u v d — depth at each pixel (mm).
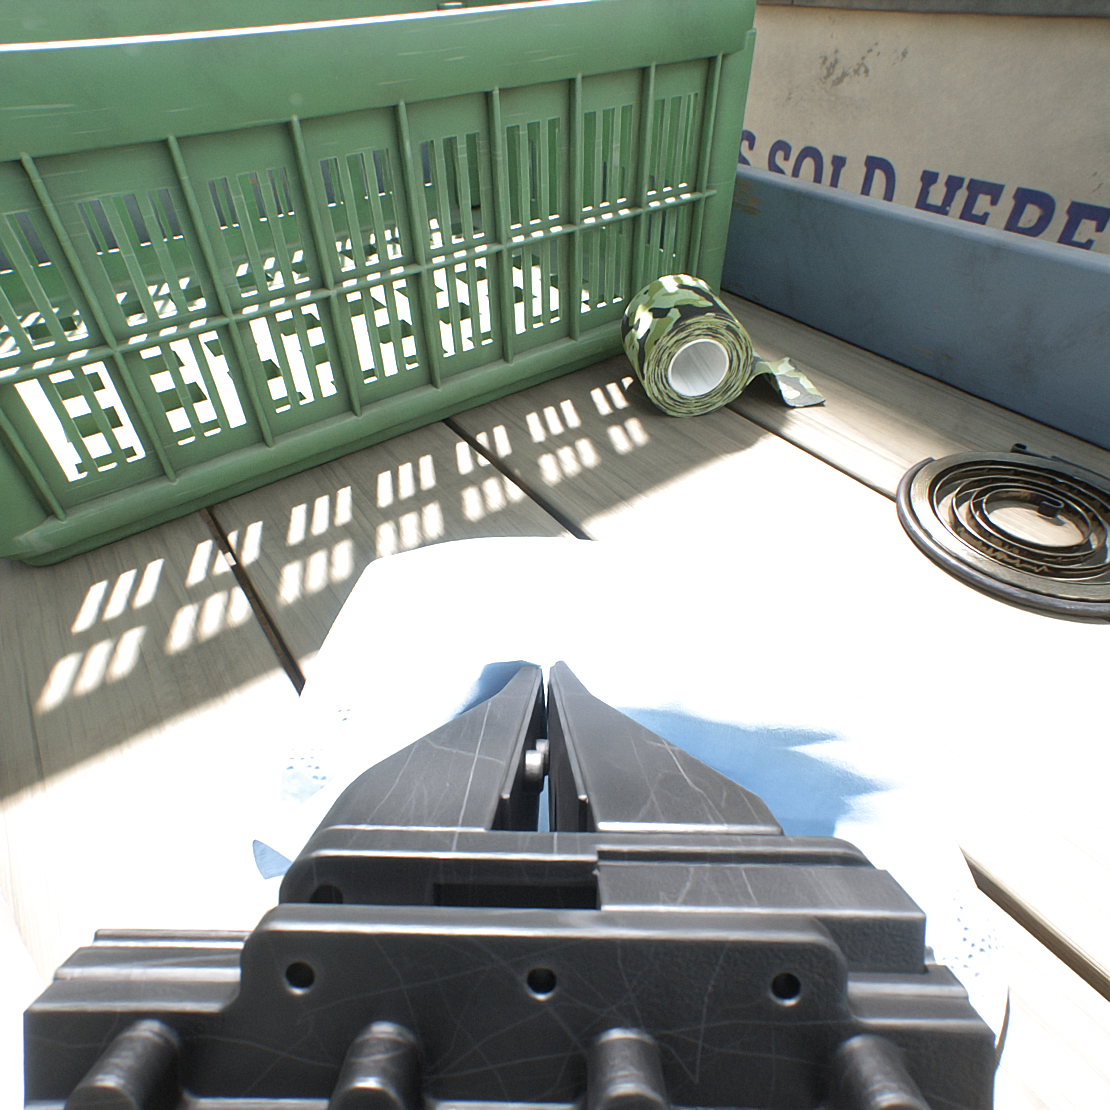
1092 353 324
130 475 291
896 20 1236
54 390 259
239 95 238
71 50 210
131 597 279
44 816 211
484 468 339
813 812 186
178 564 293
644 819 77
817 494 316
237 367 293
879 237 383
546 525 306
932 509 301
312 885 70
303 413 322
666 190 372
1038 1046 163
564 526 316
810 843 72
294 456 323
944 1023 58
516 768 92
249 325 287
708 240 402
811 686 189
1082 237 1139
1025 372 350
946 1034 58
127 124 225
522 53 284
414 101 271
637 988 58
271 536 306
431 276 322
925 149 1275
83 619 271
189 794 215
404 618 199
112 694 244
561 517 315
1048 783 210
